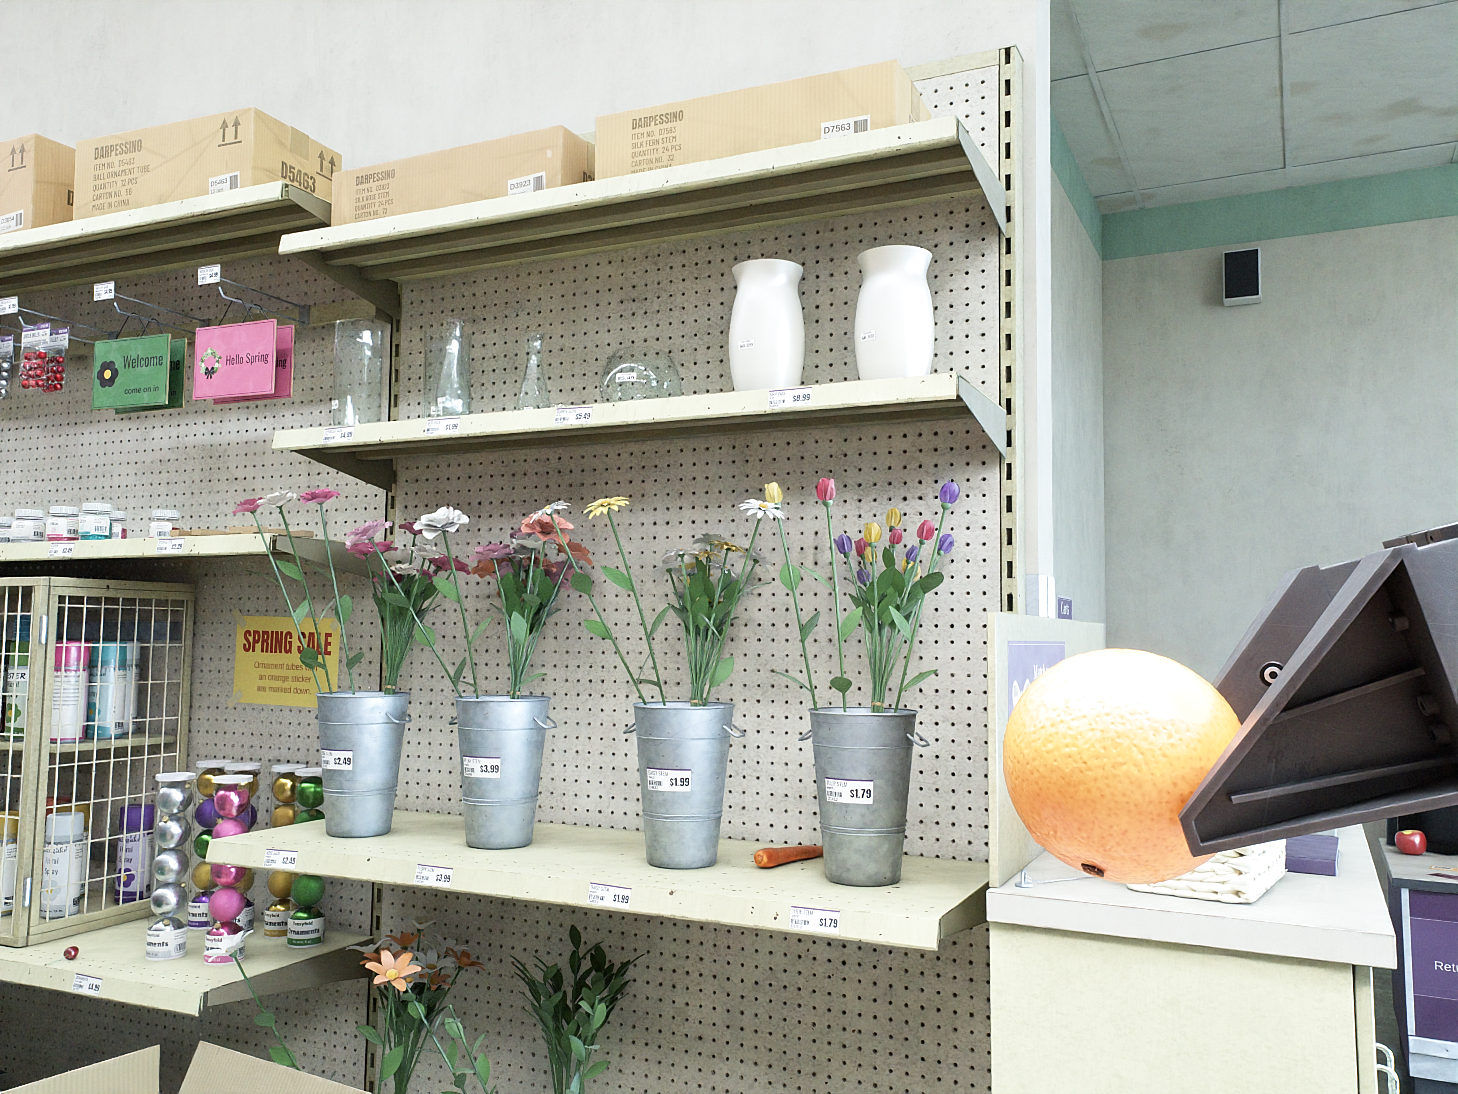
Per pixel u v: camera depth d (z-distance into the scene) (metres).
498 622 2.247
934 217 1.937
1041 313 1.956
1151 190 5.368
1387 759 0.327
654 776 1.747
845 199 1.887
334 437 2.047
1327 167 5.122
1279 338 5.305
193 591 2.578
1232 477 5.344
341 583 2.416
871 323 1.761
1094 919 1.374
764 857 1.741
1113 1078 1.368
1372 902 1.399
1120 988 1.371
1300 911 1.344
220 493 2.578
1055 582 4.436
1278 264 5.330
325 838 1.987
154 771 2.600
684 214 2.003
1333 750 0.330
